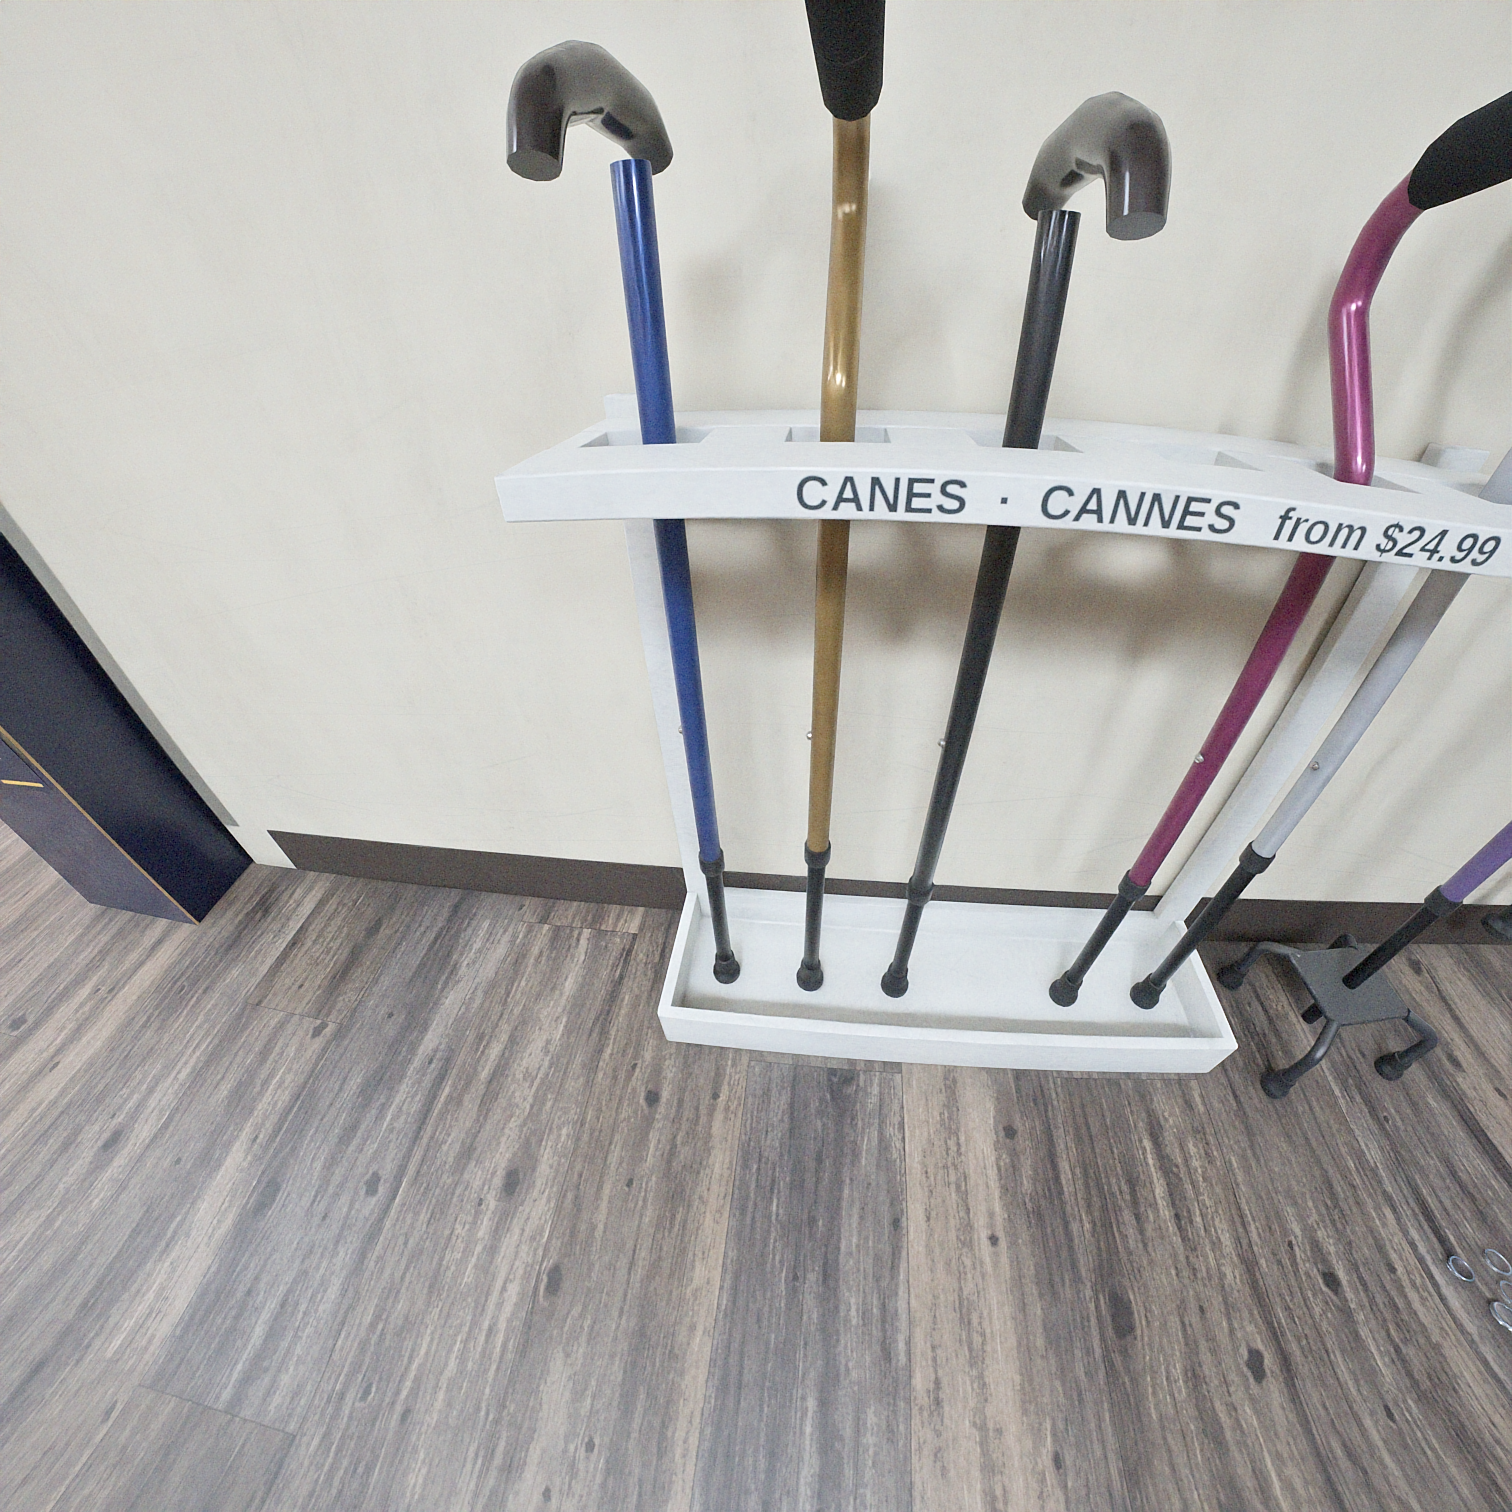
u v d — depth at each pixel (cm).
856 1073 66.4
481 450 45.2
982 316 35.7
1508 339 30.6
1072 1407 41.6
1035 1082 64.4
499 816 76.0
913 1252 52.2
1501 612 42.0
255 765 75.5
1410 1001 66.9
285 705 67.0
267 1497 37.4
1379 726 51.6
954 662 53.7
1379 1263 46.4
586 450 31.3
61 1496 37.7
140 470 47.8
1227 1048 58.8
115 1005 71.5
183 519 51.1
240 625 59.5
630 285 28.1
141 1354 43.5
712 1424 42.3
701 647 55.8
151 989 73.8
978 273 34.1
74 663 64.1
